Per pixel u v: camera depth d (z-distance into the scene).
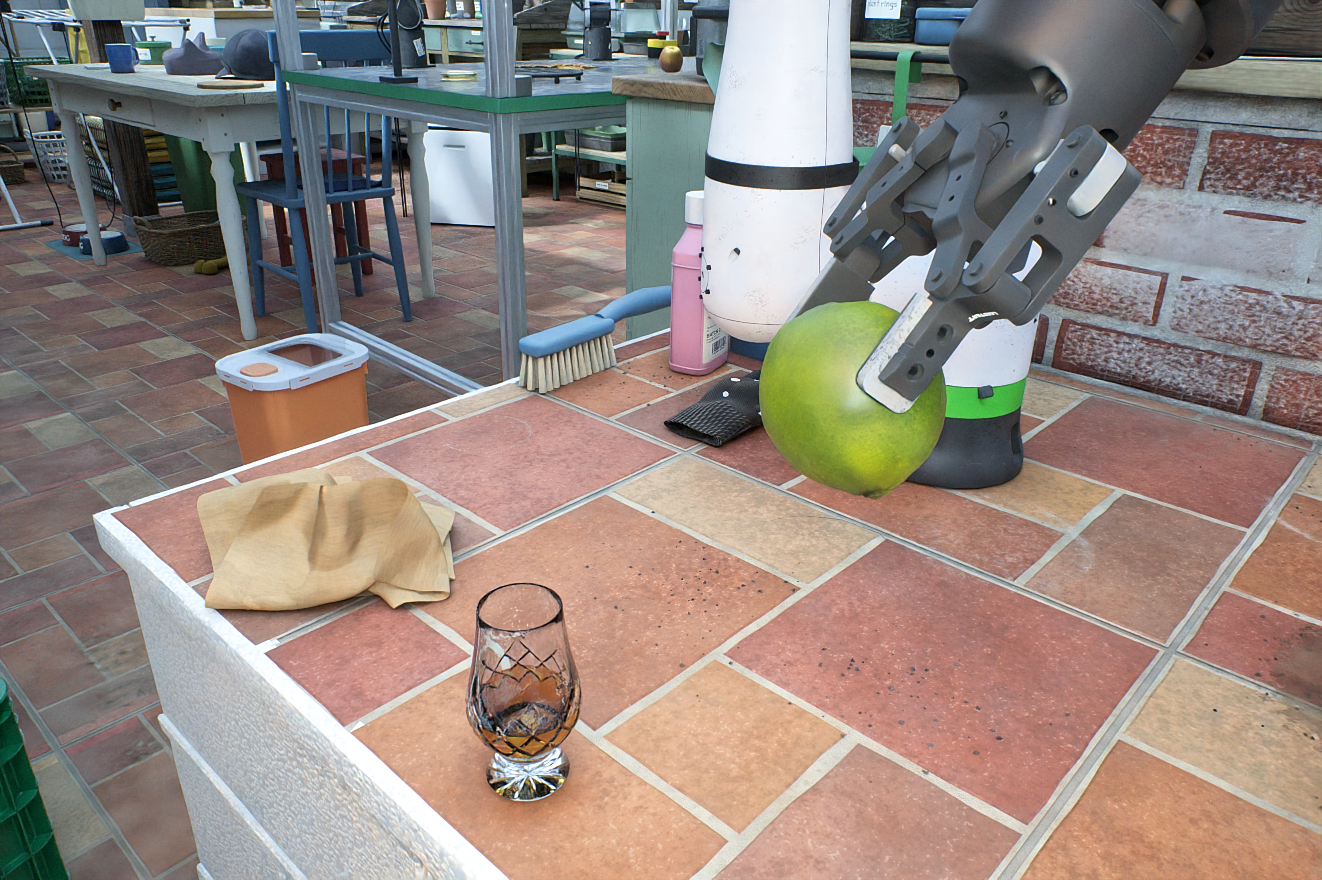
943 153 0.361
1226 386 1.031
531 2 5.664
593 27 2.849
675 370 1.139
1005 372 0.845
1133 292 1.068
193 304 3.437
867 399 0.341
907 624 0.685
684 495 0.858
